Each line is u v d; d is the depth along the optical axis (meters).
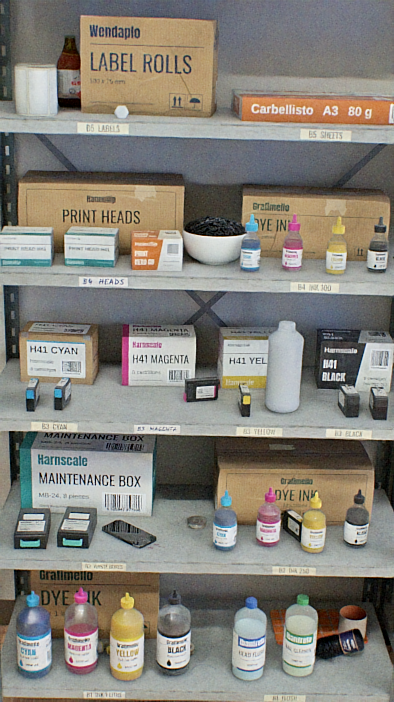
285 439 2.718
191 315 2.676
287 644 2.580
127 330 2.505
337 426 2.285
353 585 2.967
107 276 2.158
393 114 2.111
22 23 2.420
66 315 2.673
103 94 2.164
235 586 2.965
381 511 2.685
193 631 2.777
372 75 2.468
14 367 2.604
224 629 2.790
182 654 2.561
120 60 2.138
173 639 2.536
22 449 2.561
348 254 2.348
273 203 2.315
